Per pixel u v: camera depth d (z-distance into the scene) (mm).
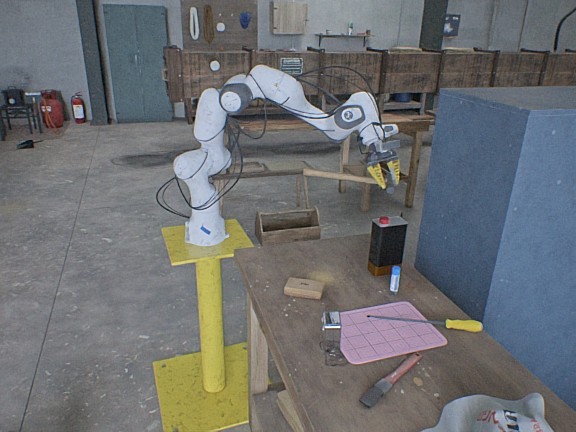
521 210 1482
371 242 1612
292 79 1609
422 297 1504
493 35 9106
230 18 7953
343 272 1640
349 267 1674
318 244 1839
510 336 1708
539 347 1786
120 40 7206
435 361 1223
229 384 2298
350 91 6126
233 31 8047
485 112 1517
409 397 1103
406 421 1037
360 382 1145
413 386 1137
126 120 7736
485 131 1526
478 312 1647
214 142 1750
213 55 5445
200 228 1899
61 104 7274
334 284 1565
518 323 1693
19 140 6550
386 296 1505
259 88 1593
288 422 1821
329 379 1152
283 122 6399
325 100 8369
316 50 5896
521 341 1738
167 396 2216
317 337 1302
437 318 1400
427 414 1057
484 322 1635
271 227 3935
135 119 7772
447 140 1721
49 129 7200
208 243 1914
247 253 1754
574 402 2009
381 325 1355
